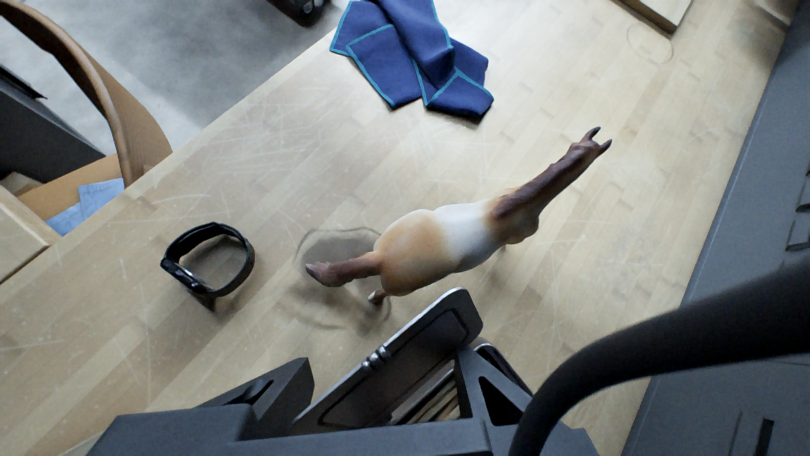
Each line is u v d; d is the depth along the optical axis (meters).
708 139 0.443
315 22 1.561
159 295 0.275
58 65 1.284
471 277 0.327
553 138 0.398
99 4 1.395
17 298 0.258
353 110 0.362
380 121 0.363
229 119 0.334
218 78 1.385
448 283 0.321
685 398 0.282
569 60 0.443
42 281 0.264
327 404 0.093
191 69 1.376
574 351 0.322
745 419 0.230
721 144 0.444
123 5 1.413
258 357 0.274
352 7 0.402
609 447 0.300
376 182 0.340
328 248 0.310
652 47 0.481
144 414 0.074
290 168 0.329
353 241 0.316
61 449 0.235
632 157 0.410
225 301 0.282
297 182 0.326
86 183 0.750
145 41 1.379
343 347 0.287
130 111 0.471
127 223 0.288
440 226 0.201
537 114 0.405
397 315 0.303
